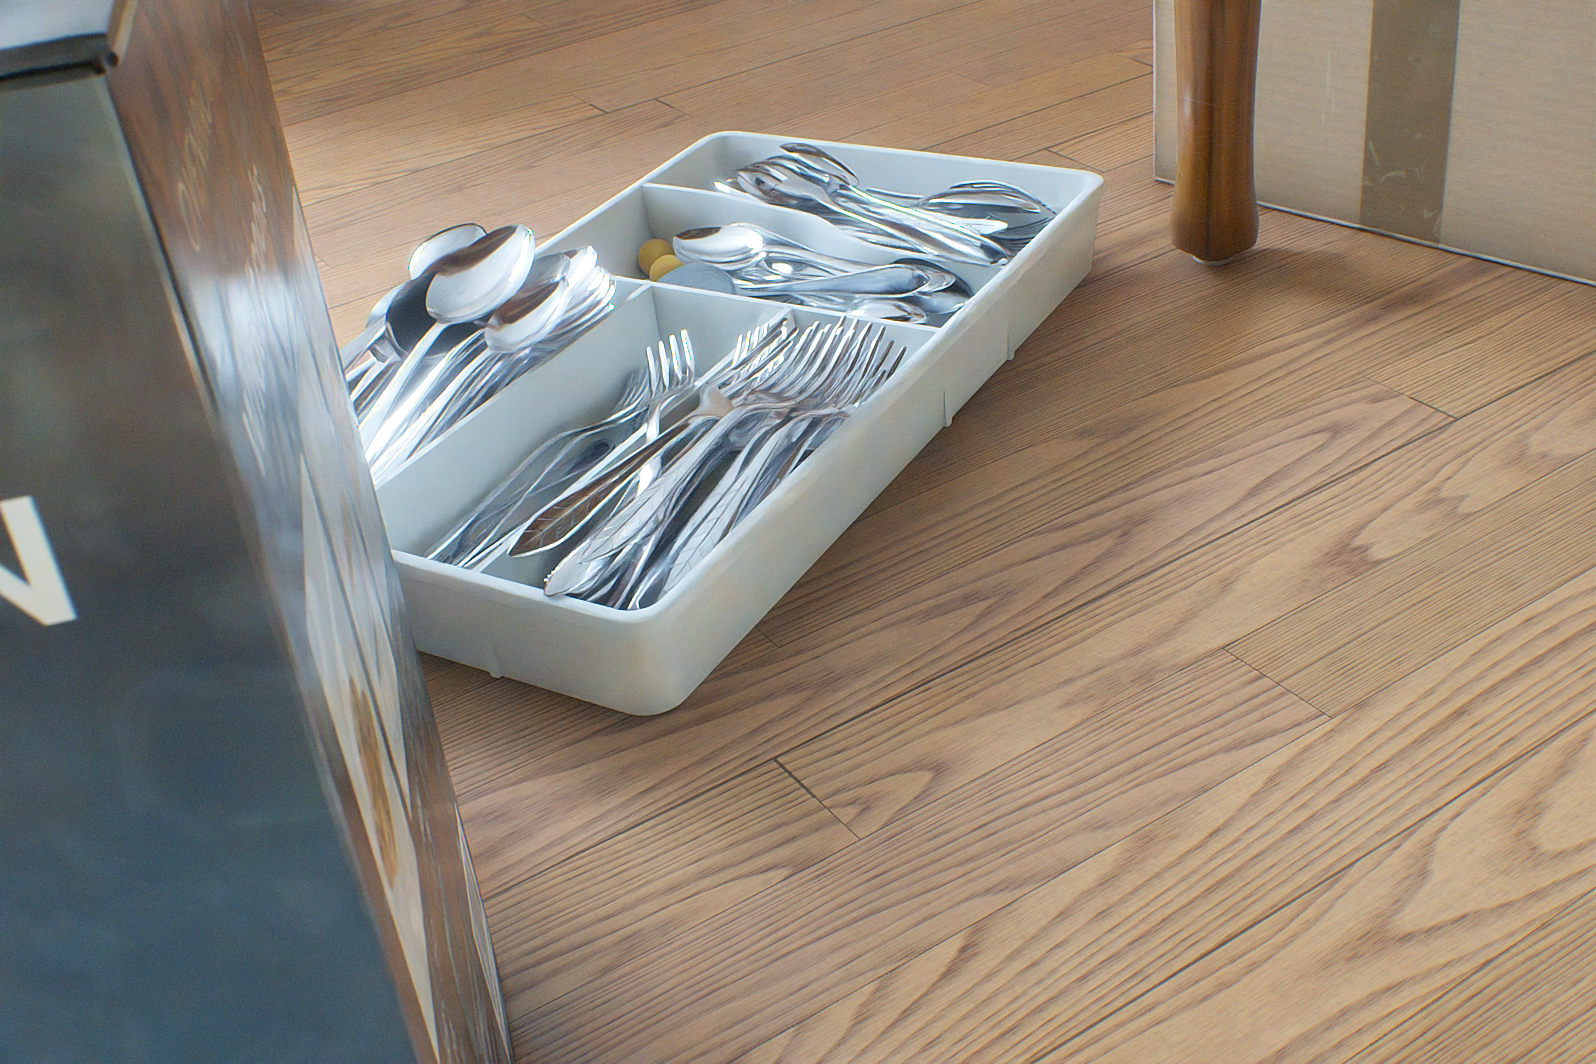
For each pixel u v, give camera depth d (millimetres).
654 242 1030
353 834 275
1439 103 941
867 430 790
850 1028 561
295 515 290
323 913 276
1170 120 1067
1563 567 726
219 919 272
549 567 745
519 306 847
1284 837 613
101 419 228
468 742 701
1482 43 909
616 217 1018
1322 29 970
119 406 227
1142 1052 542
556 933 609
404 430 848
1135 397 877
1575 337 884
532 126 1292
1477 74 919
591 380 887
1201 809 629
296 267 396
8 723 246
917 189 1040
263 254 329
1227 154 921
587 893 624
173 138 242
